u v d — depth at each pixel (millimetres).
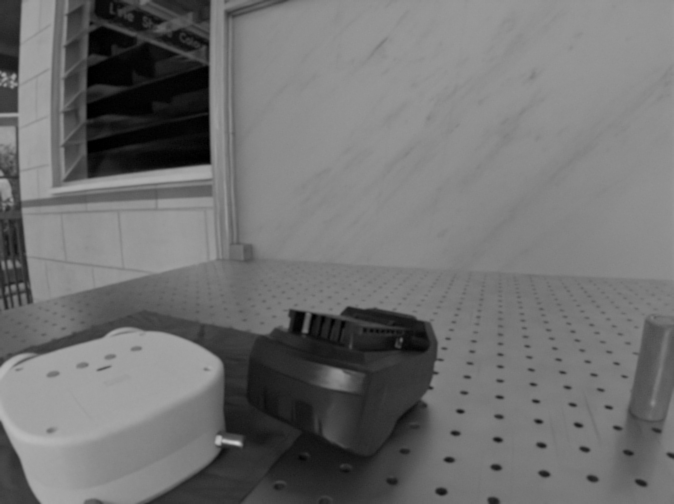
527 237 614
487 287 541
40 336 346
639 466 153
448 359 306
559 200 585
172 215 1035
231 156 826
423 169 672
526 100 584
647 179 521
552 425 202
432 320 411
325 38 713
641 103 508
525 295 489
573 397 229
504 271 637
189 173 965
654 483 140
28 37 1295
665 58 479
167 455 153
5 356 287
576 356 292
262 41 772
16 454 165
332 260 772
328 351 180
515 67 583
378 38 671
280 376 181
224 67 782
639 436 176
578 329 352
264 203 822
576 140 561
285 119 774
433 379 273
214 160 815
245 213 846
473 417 220
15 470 153
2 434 179
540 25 554
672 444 163
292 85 757
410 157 679
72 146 1320
